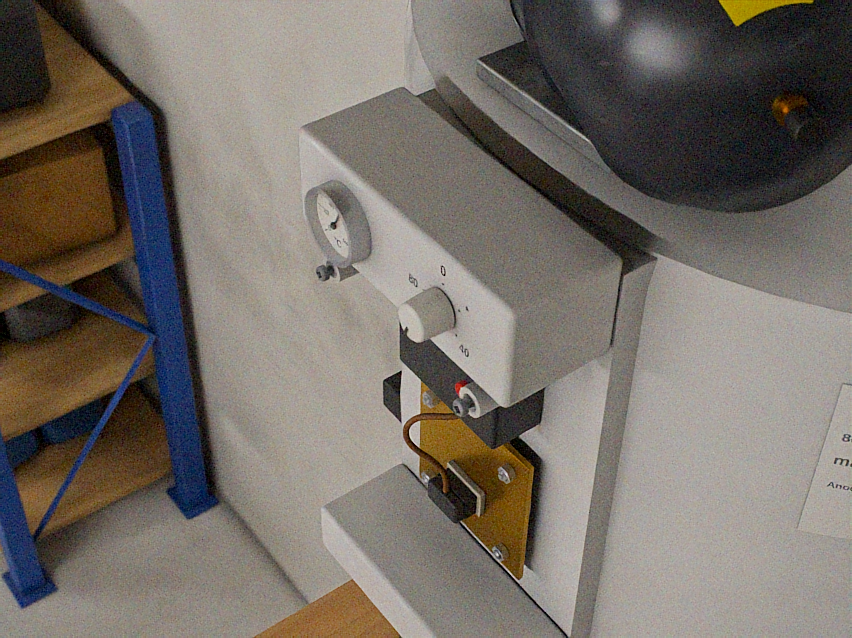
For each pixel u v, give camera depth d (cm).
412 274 66.8
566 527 79.4
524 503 79.5
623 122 57.0
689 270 64.9
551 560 82.6
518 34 77.8
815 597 75.8
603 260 63.5
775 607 77.2
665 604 80.6
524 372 63.9
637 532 77.9
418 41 78.9
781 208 66.5
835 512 70.8
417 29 79.8
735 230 65.3
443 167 68.5
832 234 65.1
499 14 79.4
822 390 65.6
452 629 85.0
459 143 70.0
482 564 88.7
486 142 71.7
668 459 72.9
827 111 56.1
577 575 80.7
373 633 111.6
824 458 68.4
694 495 73.6
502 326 61.6
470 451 82.6
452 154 69.3
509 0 69.1
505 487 80.7
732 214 66.1
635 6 54.9
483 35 77.7
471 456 82.8
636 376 70.5
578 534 78.5
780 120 55.3
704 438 70.6
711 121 55.5
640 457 74.0
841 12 54.3
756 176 57.8
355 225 68.1
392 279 68.8
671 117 55.8
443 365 75.8
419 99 73.0
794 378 65.7
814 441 67.9
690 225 65.9
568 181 68.8
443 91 75.2
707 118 55.4
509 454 78.6
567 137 69.6
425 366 77.7
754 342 65.2
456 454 84.4
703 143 56.3
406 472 94.3
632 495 76.2
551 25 61.2
